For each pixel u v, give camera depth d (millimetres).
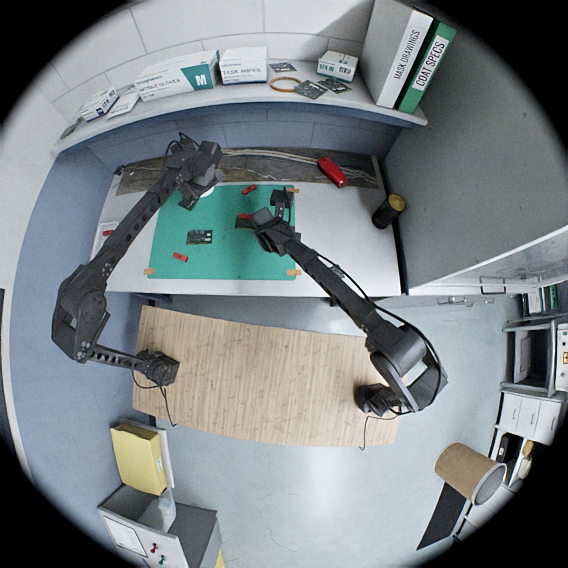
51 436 459
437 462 1281
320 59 406
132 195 886
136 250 825
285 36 402
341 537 1138
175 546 472
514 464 971
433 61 249
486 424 1360
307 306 1642
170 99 438
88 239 878
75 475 486
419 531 1065
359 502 1256
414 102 390
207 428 690
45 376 538
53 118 441
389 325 323
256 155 920
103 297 303
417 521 1120
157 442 928
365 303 369
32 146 393
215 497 1275
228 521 1204
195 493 1276
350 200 876
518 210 275
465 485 823
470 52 218
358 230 847
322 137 872
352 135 838
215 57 387
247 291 793
